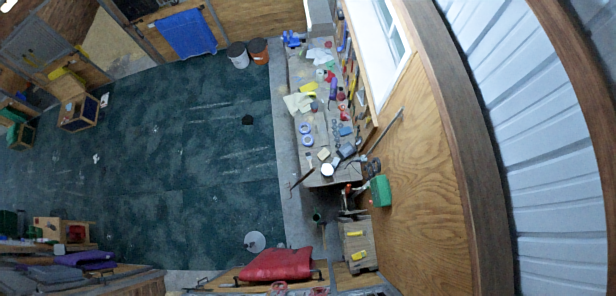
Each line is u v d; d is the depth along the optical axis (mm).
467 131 691
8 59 1838
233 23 3354
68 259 1821
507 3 510
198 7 2802
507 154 647
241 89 3593
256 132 3399
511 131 617
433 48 778
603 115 246
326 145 2388
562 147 421
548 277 440
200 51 3489
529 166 566
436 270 890
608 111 232
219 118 3471
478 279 570
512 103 593
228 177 3230
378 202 1540
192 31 3032
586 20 265
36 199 3098
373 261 2069
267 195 3159
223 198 3152
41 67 2490
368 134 1783
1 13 2256
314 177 2312
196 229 3035
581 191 357
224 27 3391
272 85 3598
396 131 1246
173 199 3148
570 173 394
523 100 544
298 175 3225
